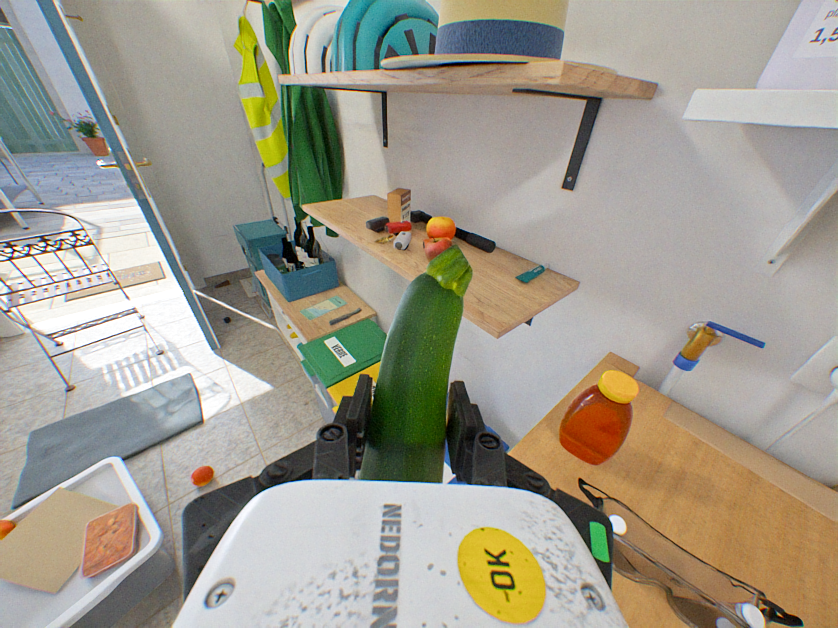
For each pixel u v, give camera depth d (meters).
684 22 0.405
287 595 0.062
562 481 0.410
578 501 0.111
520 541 0.078
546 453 0.442
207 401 1.534
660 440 0.469
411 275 0.629
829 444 0.437
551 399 0.815
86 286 1.549
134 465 1.259
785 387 0.452
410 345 0.138
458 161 0.780
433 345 0.138
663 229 0.500
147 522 0.905
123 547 0.845
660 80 0.442
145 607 0.917
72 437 1.333
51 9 0.966
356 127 1.082
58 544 0.838
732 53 0.384
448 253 0.139
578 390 0.545
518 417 0.946
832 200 0.361
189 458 1.294
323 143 1.172
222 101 1.981
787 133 0.372
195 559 0.080
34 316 2.018
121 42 1.616
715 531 0.369
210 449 1.330
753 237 0.425
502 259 0.712
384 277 1.309
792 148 0.373
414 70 0.435
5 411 1.434
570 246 0.631
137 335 1.914
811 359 0.415
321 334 1.309
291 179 1.260
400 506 0.084
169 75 1.780
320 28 0.666
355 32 0.536
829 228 0.373
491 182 0.725
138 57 1.676
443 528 0.079
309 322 1.373
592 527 0.101
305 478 0.109
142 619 0.897
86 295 2.232
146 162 1.298
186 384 1.591
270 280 1.664
